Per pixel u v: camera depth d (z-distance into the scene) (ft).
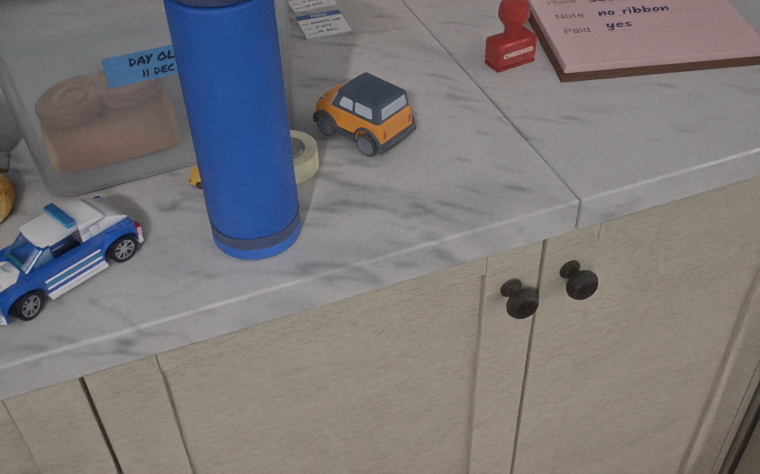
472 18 3.078
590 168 2.424
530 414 3.213
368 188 2.376
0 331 2.008
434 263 2.261
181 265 2.162
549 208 2.302
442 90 2.734
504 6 2.692
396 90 2.426
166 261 2.174
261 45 1.794
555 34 2.902
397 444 3.048
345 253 2.184
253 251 2.140
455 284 2.598
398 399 2.873
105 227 2.128
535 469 3.513
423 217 2.282
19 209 2.335
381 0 3.191
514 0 2.699
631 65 2.791
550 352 2.991
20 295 1.982
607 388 3.360
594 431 3.551
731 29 2.907
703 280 3.117
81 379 2.282
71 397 2.258
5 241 2.240
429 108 2.660
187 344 2.108
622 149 2.487
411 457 3.140
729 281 3.190
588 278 2.623
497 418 3.141
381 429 2.949
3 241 2.240
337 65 2.857
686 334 3.322
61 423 2.306
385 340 2.644
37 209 2.334
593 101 2.673
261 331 2.371
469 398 3.033
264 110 1.891
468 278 2.563
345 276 2.165
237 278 2.124
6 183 2.307
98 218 2.098
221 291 2.092
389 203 2.327
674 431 3.840
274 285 2.104
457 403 3.025
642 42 2.853
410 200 2.334
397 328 2.629
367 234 2.236
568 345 3.006
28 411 2.232
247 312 2.115
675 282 3.055
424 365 2.805
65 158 2.354
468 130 2.570
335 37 2.995
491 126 2.584
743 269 3.173
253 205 2.041
